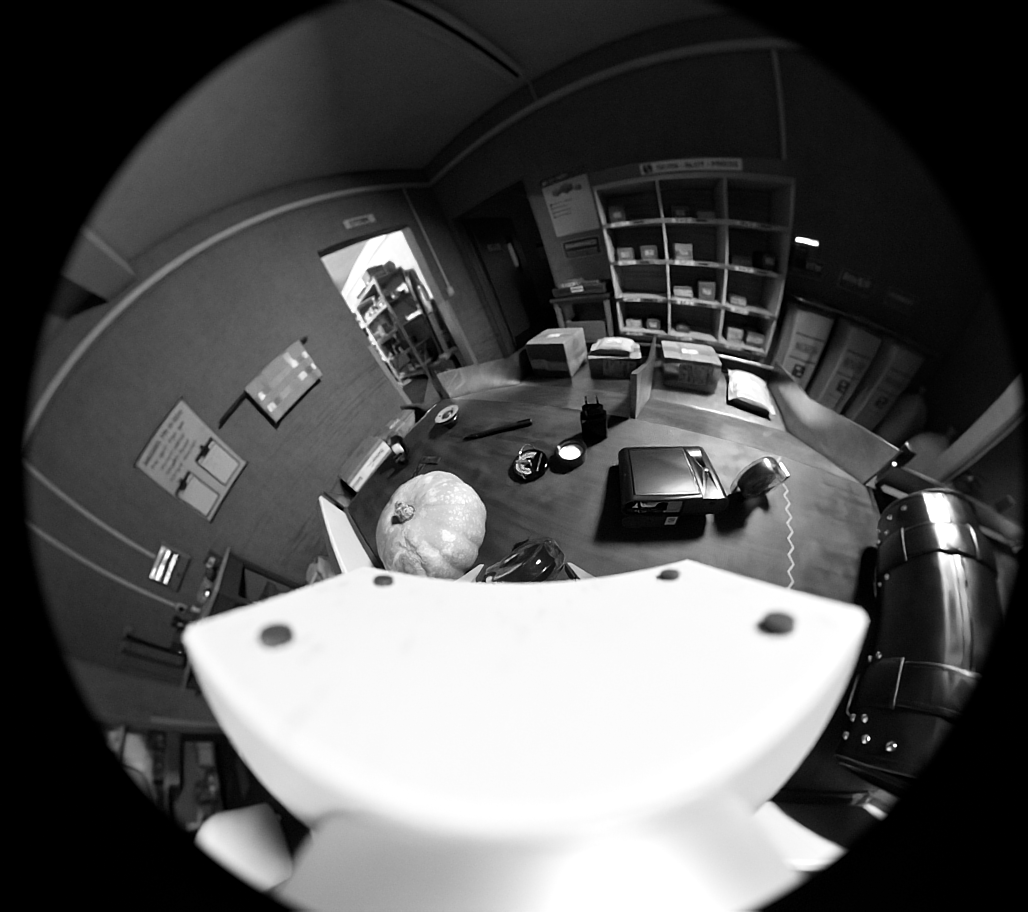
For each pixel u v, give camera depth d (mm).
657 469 247
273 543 985
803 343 580
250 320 540
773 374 447
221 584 404
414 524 233
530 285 2655
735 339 995
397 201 910
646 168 405
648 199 680
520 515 315
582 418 341
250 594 725
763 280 638
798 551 127
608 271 1373
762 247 471
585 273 1490
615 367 734
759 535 169
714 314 1083
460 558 228
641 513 236
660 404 542
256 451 838
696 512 207
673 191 539
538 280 3010
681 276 1054
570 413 427
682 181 404
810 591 91
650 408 478
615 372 753
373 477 517
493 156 690
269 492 961
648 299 1165
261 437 860
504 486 359
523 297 2632
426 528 228
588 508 289
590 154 531
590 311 1804
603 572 228
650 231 890
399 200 915
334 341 1171
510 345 2807
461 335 2239
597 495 297
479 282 2034
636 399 343
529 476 345
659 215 747
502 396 627
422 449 513
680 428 329
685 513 213
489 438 453
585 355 900
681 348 598
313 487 1309
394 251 1903
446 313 2032
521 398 579
